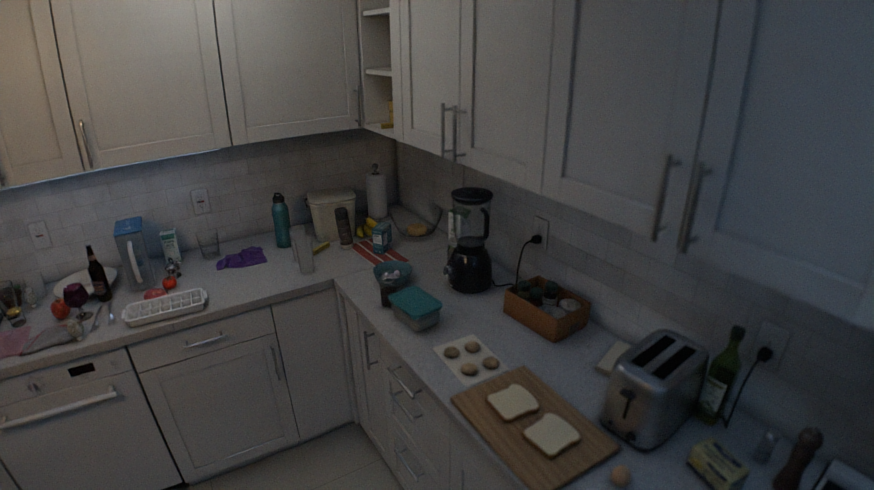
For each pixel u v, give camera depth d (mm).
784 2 596
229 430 1830
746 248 736
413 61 1526
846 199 591
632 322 1384
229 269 1876
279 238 2042
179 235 2006
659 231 844
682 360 1107
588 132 984
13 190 1559
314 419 2049
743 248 741
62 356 1330
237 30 1581
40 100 1302
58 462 1449
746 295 1055
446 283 1770
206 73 1570
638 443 1012
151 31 1426
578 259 1524
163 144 1571
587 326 1498
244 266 1896
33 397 1342
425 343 1427
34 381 1313
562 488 942
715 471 894
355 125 1960
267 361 1814
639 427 999
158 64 1477
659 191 869
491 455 1036
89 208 1753
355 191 2427
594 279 1482
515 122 1175
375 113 1966
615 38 867
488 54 1199
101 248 1830
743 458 976
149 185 1864
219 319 1642
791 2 588
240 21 1575
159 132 1556
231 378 1757
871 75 525
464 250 1652
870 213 566
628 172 921
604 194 977
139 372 1532
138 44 1418
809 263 656
